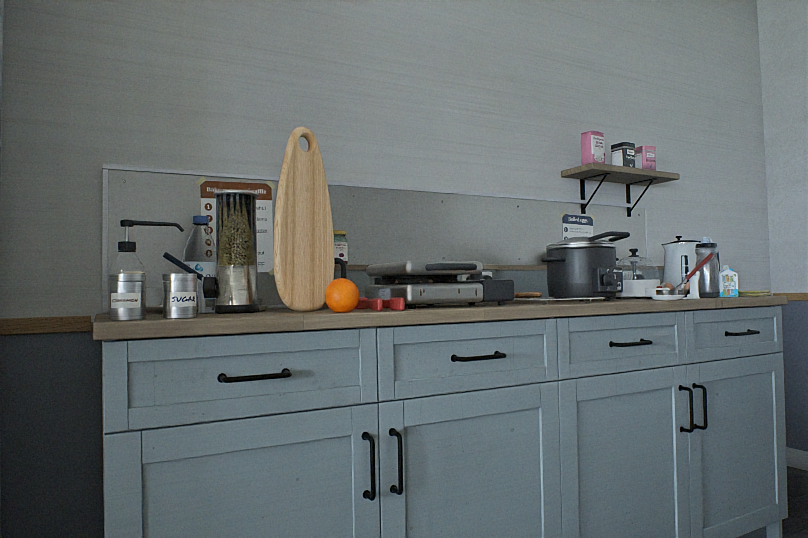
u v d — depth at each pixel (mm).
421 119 2015
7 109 1438
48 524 1444
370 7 1938
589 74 2414
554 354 1518
